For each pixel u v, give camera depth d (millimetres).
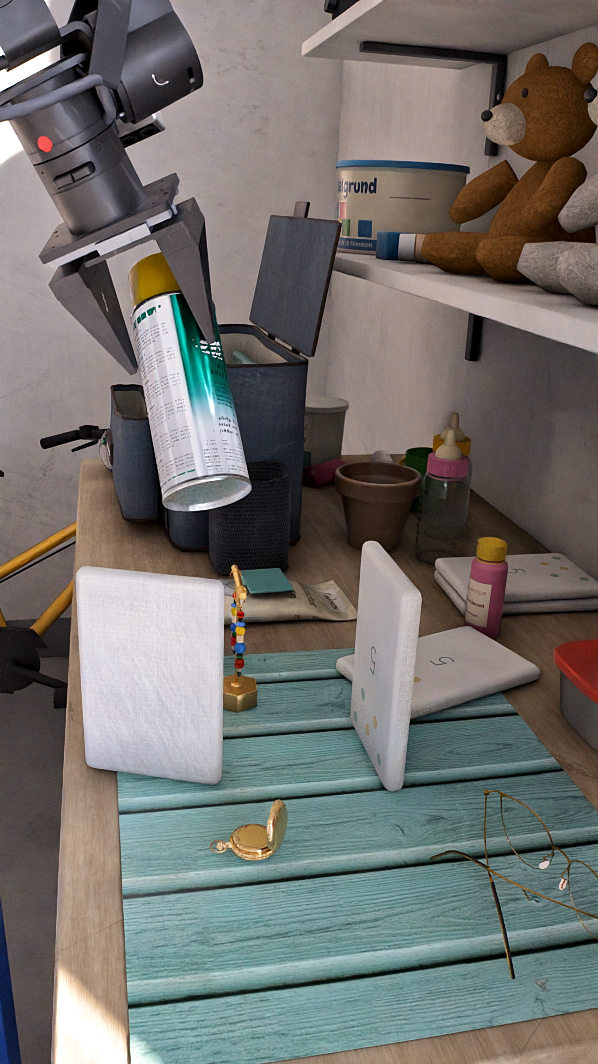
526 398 1271
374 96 1901
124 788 680
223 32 2059
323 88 2147
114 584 638
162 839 627
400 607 635
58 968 517
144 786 684
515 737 769
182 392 656
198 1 2024
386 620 666
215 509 1059
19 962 1501
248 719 780
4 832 1815
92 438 2113
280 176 2200
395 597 644
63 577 2449
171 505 684
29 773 2009
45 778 1994
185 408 653
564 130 857
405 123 1718
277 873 600
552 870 612
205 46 2061
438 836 642
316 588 1046
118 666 661
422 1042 479
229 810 661
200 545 1141
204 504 703
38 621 2047
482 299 759
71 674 843
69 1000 496
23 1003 1422
